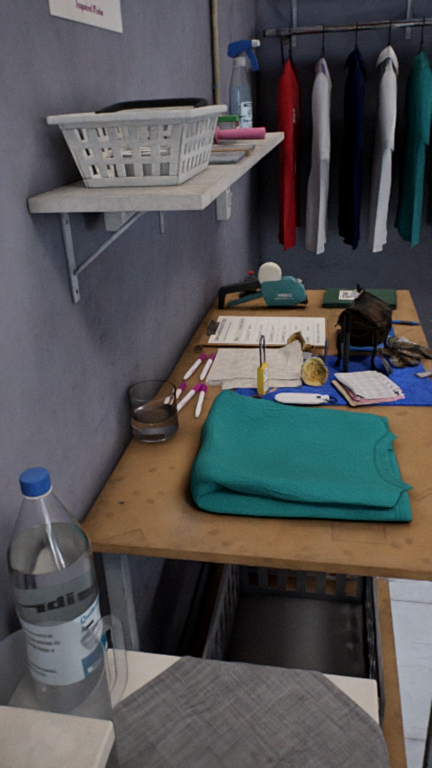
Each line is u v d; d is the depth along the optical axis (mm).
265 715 719
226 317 1779
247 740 692
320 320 1728
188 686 760
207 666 784
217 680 765
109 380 1077
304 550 872
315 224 2563
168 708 733
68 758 404
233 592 1547
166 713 727
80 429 958
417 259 3035
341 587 1582
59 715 432
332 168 2935
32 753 408
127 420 1181
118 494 1019
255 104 2840
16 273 749
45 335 830
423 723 1511
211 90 1853
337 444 1095
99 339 1024
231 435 1107
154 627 1421
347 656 1446
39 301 810
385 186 2450
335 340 1599
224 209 1980
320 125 2344
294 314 1802
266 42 2769
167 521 947
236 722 713
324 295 1899
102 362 1041
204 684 760
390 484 979
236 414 1138
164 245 1397
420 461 1065
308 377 1353
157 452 1134
